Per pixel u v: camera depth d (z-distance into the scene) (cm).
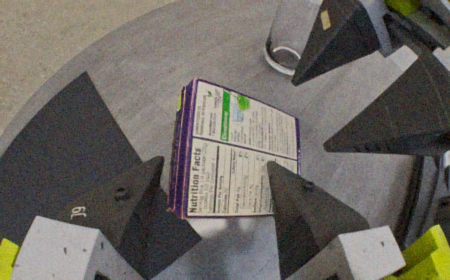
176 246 15.6
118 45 22.7
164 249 15.5
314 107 21.4
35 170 16.1
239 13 26.8
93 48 22.5
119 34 23.6
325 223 5.1
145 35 23.5
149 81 20.7
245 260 16.1
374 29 5.1
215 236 16.5
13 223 13.9
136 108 19.5
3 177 15.2
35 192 15.4
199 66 21.8
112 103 19.6
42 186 15.8
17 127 17.9
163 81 20.8
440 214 12.9
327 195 6.7
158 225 16.0
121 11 21.8
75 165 16.8
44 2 9.8
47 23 13.1
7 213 14.0
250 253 16.3
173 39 23.3
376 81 25.7
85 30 19.8
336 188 18.6
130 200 5.7
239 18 26.2
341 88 23.2
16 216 14.2
